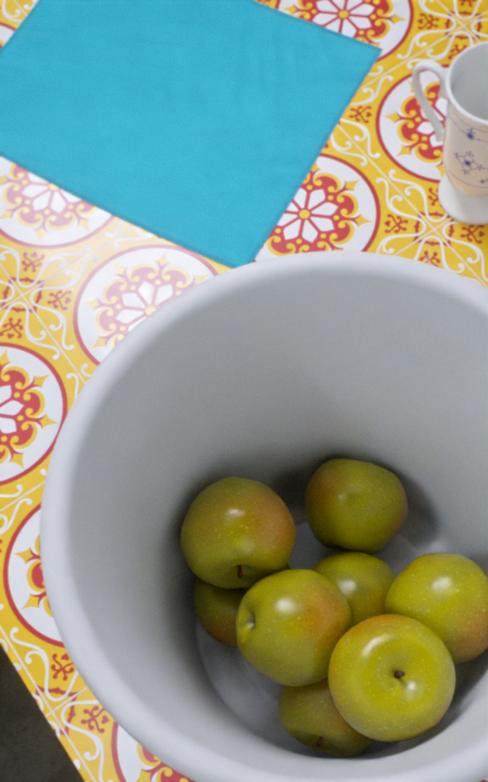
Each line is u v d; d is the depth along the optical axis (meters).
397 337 0.528
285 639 0.563
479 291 0.474
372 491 0.643
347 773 0.429
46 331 0.796
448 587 0.580
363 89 0.862
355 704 0.532
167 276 0.808
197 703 0.555
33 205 0.838
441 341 0.513
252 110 0.859
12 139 0.860
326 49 0.877
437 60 0.869
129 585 0.532
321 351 0.552
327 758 0.634
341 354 0.555
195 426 0.567
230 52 0.882
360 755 0.659
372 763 0.505
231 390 0.562
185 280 0.806
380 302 0.502
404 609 0.588
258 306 0.500
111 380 0.469
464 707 0.579
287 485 0.719
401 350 0.538
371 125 0.849
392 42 0.878
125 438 0.502
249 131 0.851
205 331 0.499
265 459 0.664
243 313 0.501
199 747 0.411
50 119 0.866
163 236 0.820
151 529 0.577
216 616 0.638
